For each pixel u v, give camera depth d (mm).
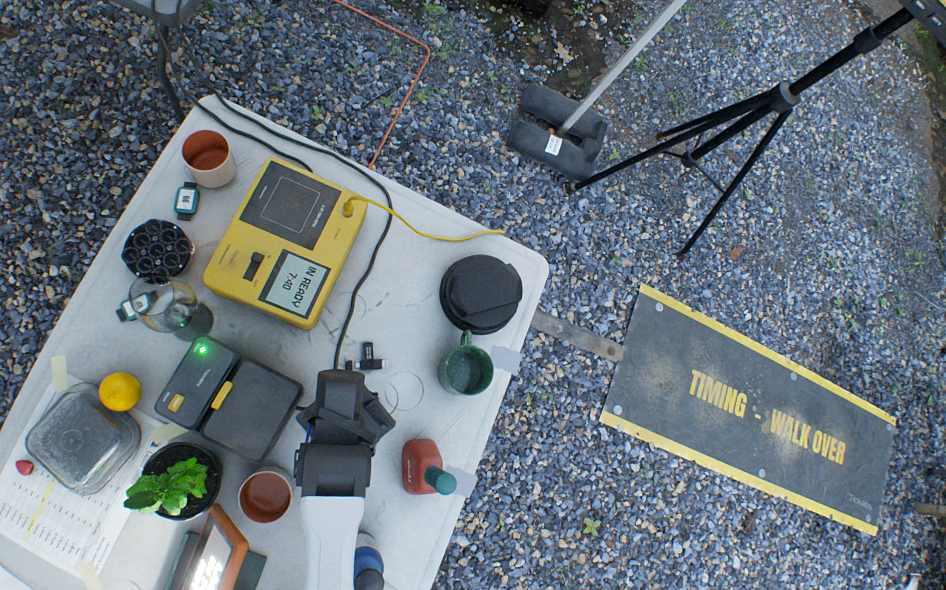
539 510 1695
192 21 1722
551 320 1850
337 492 547
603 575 1709
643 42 1453
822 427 2104
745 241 2201
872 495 2115
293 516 838
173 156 905
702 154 1711
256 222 848
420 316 970
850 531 2055
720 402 1980
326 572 487
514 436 1728
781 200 2314
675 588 1776
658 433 1875
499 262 996
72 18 1597
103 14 1636
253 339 880
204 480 726
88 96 1570
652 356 1936
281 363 884
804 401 2102
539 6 2006
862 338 2284
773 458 1998
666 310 1997
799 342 2168
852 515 2060
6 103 1479
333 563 494
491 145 1943
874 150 2613
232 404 757
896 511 2155
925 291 2505
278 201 866
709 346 2019
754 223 2233
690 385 1957
